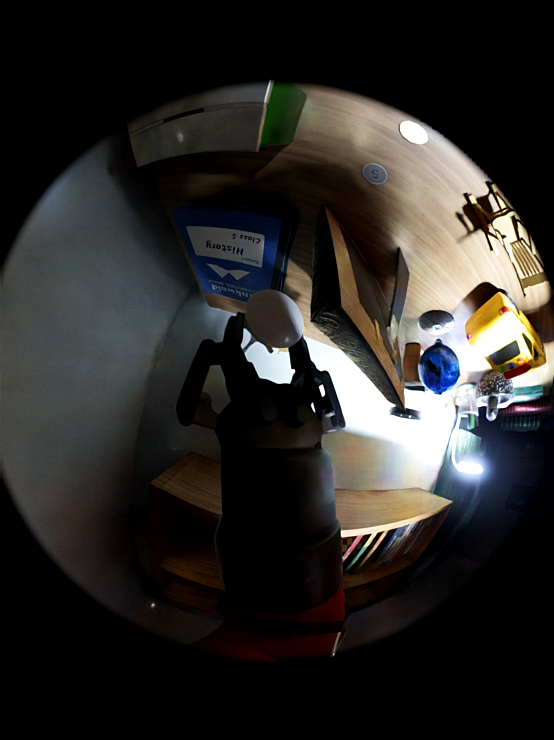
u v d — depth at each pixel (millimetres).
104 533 150
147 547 298
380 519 238
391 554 215
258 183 103
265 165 78
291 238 167
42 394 79
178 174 80
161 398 426
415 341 275
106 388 250
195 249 202
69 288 97
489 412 137
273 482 67
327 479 77
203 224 151
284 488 66
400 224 94
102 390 238
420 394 506
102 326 202
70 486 106
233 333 135
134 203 119
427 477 453
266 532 54
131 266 212
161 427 412
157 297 340
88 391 196
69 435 139
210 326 472
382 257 151
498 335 65
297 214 136
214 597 177
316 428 121
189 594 152
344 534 206
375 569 217
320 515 62
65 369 131
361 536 230
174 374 441
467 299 110
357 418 468
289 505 61
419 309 195
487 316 76
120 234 141
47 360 88
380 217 100
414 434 478
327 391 148
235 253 202
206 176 91
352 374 488
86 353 177
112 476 265
